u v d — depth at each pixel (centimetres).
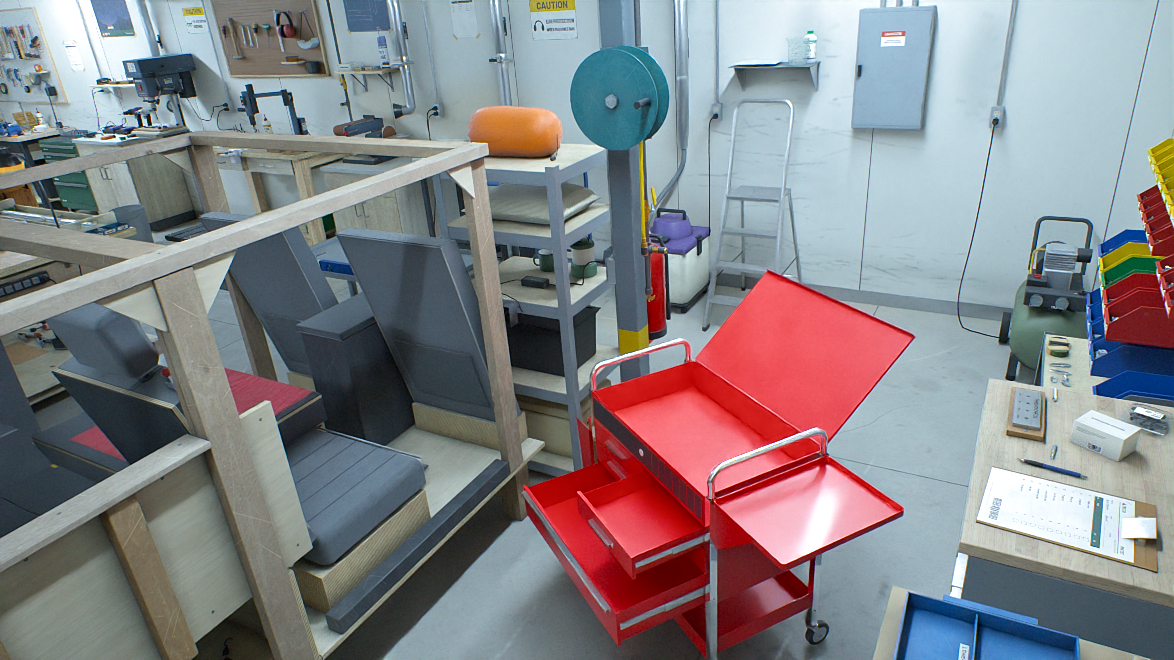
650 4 471.2
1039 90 391.9
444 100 576.8
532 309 296.9
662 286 306.3
